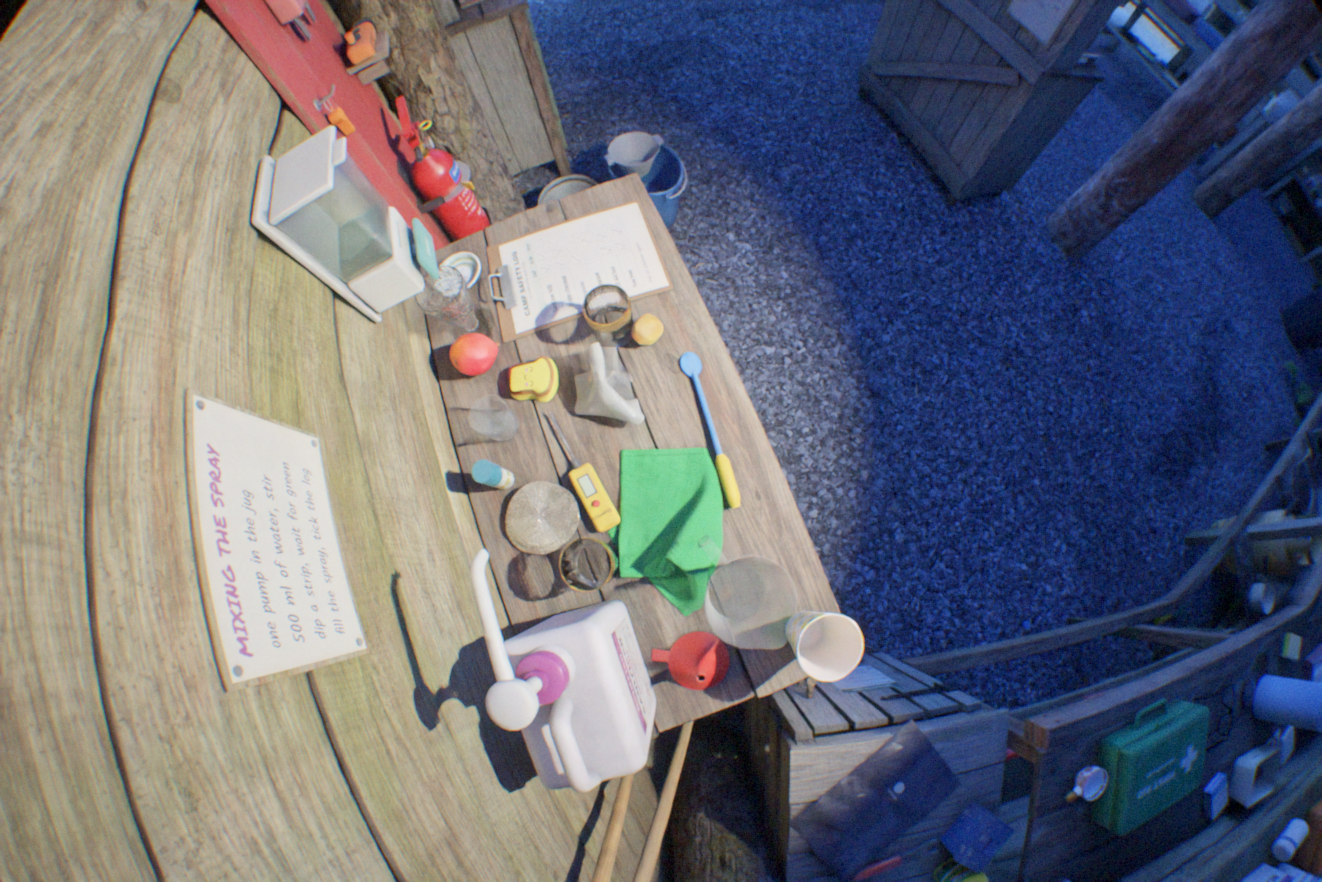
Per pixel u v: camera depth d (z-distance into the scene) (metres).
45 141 0.096
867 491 1.556
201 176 0.262
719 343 0.765
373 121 0.703
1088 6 0.677
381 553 0.439
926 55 1.394
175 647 0.171
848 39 2.062
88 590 0.133
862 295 1.701
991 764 0.666
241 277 0.316
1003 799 0.933
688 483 0.713
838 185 1.814
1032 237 1.756
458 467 0.743
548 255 0.803
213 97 0.270
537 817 0.480
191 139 0.245
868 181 1.818
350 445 0.449
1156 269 1.728
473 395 0.761
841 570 1.504
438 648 0.476
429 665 0.448
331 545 0.352
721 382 0.752
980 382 1.623
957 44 1.225
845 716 0.829
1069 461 1.546
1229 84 0.602
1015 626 1.445
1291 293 1.727
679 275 0.792
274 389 0.346
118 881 0.070
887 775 0.668
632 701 0.486
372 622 0.376
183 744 0.149
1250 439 1.520
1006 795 0.935
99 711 0.116
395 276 0.522
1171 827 0.489
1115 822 0.460
